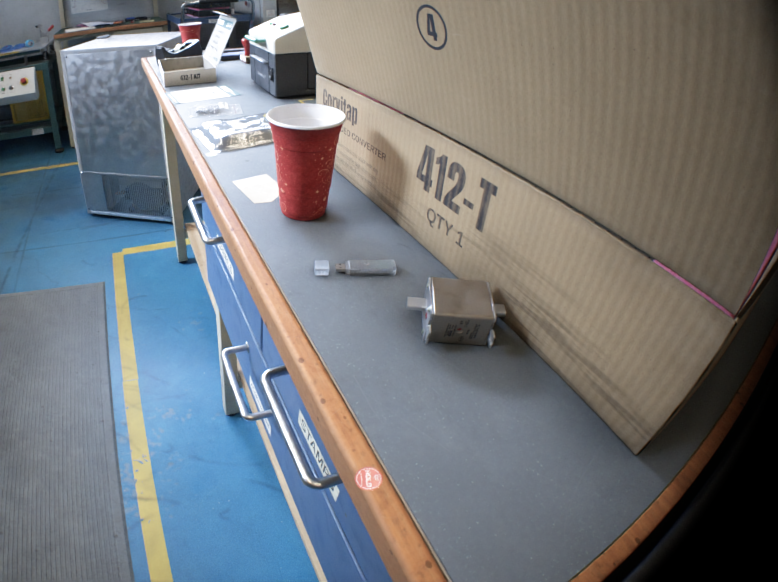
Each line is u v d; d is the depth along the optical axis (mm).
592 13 157
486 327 263
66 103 3071
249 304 546
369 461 207
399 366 270
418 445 210
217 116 818
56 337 1437
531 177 253
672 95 126
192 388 1226
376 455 212
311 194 444
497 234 293
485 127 286
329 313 330
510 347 264
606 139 177
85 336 1444
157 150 1981
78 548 742
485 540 143
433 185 370
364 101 472
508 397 225
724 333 108
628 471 143
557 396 213
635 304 169
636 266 170
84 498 874
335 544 310
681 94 121
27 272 1807
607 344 187
